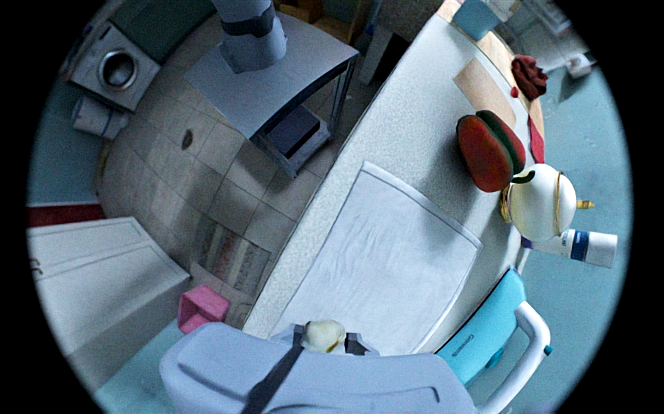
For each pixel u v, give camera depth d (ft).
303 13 2.286
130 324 1.017
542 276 0.452
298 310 0.467
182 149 2.963
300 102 1.139
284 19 0.923
